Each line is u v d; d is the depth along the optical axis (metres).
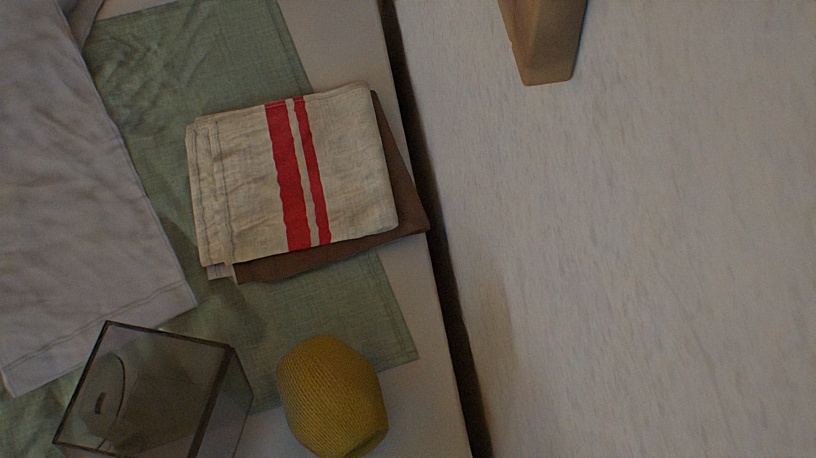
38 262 0.656
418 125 0.763
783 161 0.164
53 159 0.703
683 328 0.225
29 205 0.682
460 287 0.646
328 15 0.783
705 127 0.194
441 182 0.665
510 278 0.447
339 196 0.670
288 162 0.686
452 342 0.753
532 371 0.427
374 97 0.726
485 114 0.448
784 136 0.162
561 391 0.371
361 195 0.666
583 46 0.272
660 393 0.249
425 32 0.628
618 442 0.299
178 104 0.733
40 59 0.736
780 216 0.168
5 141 0.709
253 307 0.638
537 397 0.424
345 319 0.632
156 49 0.764
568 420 0.367
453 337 0.739
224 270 0.651
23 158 0.704
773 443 0.185
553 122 0.319
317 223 0.658
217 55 0.760
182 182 0.694
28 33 0.739
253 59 0.757
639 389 0.267
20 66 0.731
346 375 0.560
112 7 0.791
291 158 0.688
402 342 0.623
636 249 0.251
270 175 0.680
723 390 0.206
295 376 0.562
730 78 0.179
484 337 0.565
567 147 0.306
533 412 0.440
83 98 0.734
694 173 0.204
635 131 0.238
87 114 0.726
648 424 0.264
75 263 0.655
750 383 0.191
